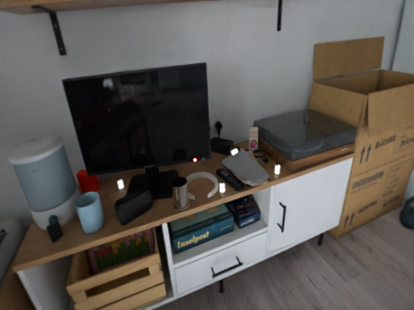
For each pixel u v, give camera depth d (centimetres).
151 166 89.1
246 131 127.7
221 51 107.1
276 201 95.8
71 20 82.8
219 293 109.9
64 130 94.4
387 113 104.0
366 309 97.0
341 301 101.1
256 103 123.8
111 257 103.2
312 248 126.9
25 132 89.4
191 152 88.8
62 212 75.9
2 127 86.0
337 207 114.3
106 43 89.3
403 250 119.5
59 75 87.2
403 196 144.4
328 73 131.4
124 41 91.4
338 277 110.9
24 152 67.1
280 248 108.3
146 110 80.8
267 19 109.8
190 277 92.8
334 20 123.8
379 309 96.2
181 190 77.8
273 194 93.6
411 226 128.1
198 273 93.6
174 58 100.7
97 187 94.4
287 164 93.8
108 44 89.7
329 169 101.5
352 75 137.8
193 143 87.5
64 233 74.9
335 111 114.3
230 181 90.1
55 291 84.0
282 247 108.6
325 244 128.3
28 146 70.0
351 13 126.3
